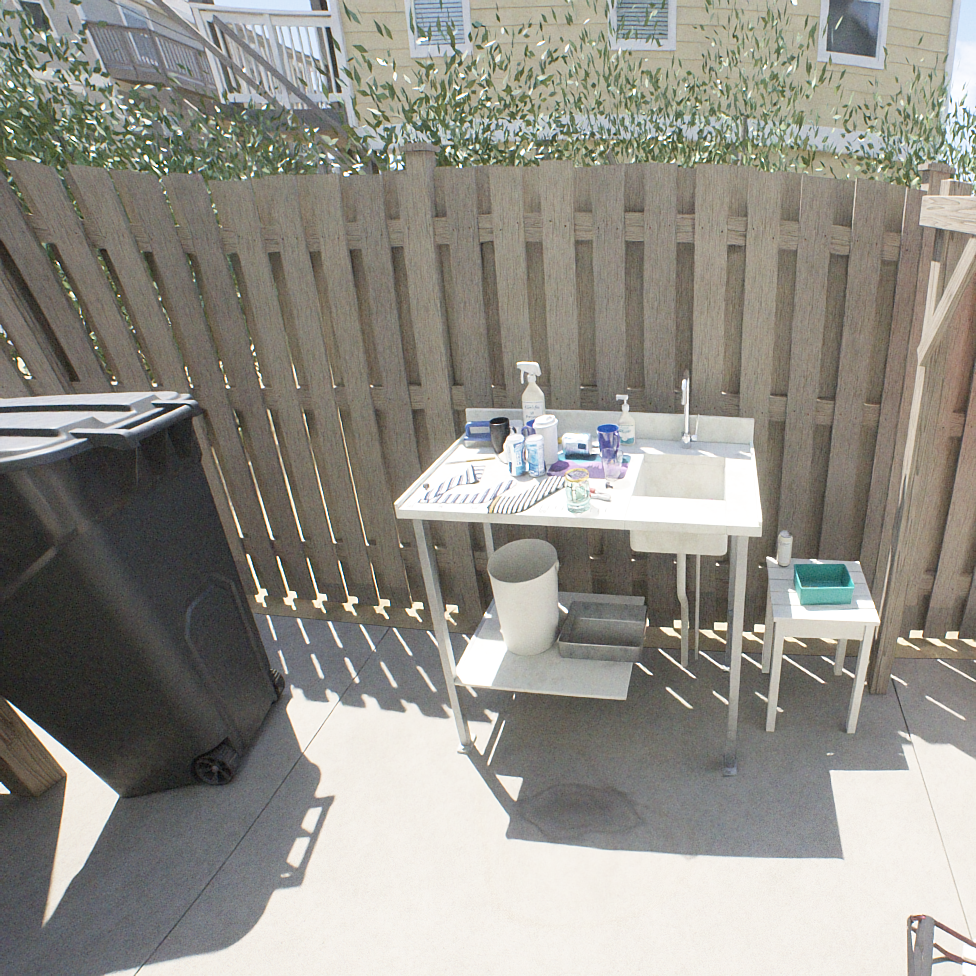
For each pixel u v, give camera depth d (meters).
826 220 2.064
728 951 1.617
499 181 2.001
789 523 2.583
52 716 1.596
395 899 1.636
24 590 1.413
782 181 2.010
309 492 2.526
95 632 1.511
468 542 2.626
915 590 2.723
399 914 1.600
